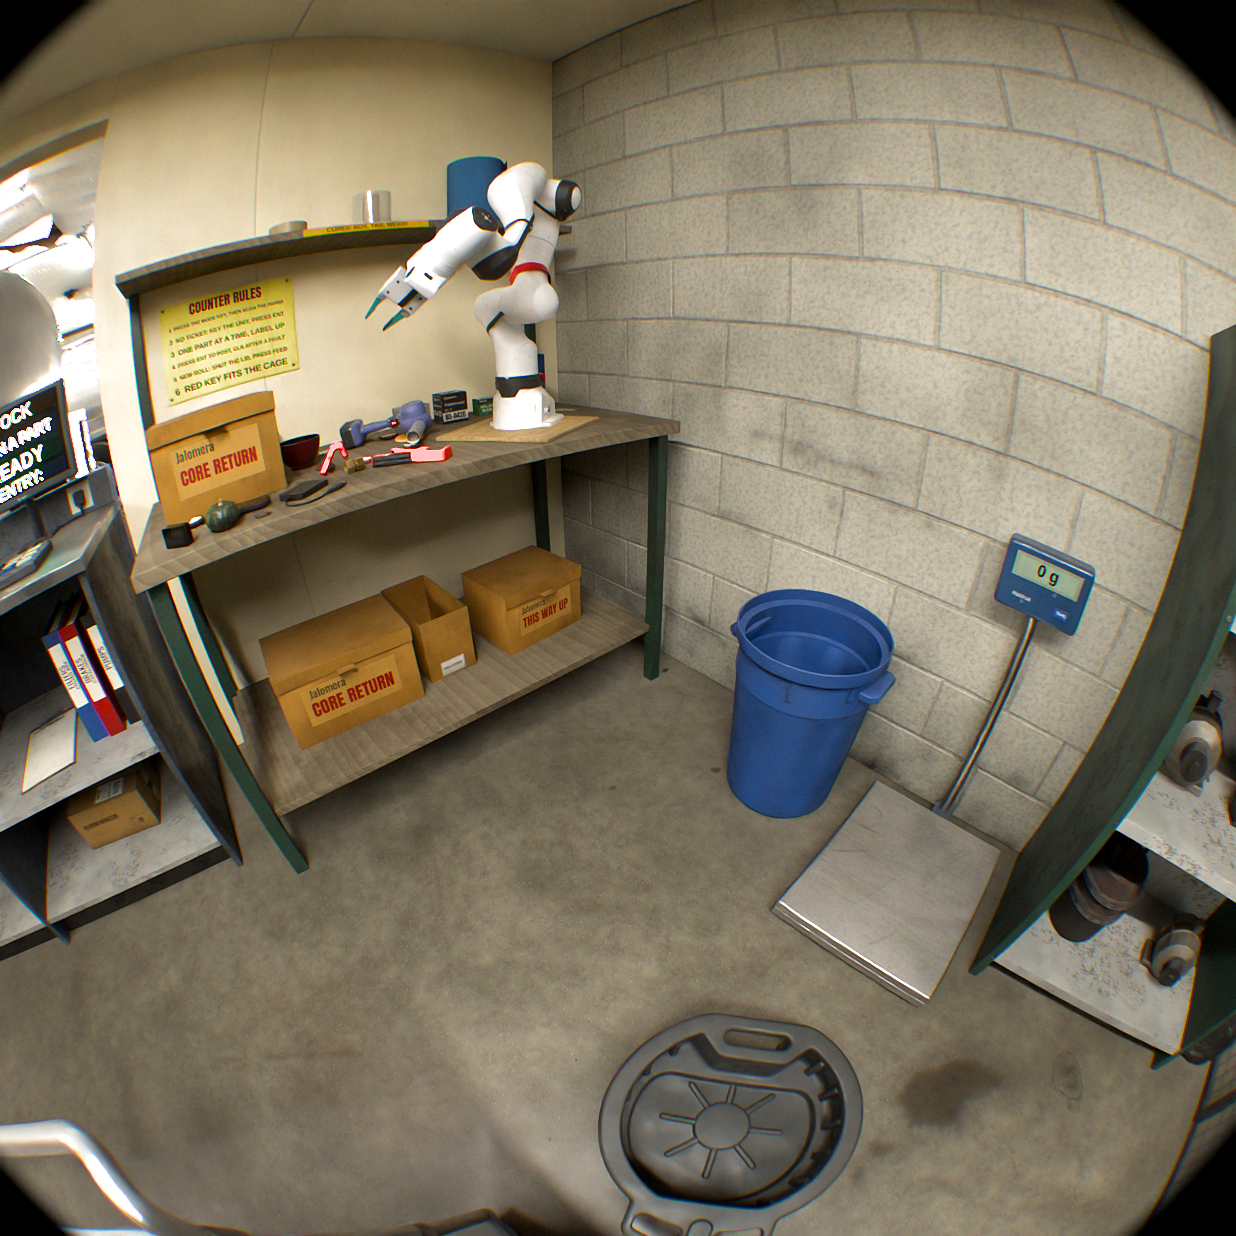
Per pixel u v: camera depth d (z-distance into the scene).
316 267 1.162
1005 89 0.405
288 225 0.924
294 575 1.537
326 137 0.933
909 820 1.203
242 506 0.890
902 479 1.118
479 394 1.737
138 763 1.095
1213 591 0.387
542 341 1.804
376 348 1.419
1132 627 0.744
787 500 1.401
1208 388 0.413
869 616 1.272
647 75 1.004
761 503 1.472
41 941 0.679
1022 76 0.343
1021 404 0.813
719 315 1.310
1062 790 0.970
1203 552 0.449
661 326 1.473
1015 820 1.105
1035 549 0.843
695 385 1.481
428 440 1.323
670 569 1.860
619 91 1.102
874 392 1.082
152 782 1.153
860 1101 0.566
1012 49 0.300
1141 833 0.497
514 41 0.979
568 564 1.729
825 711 1.110
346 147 0.994
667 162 1.158
